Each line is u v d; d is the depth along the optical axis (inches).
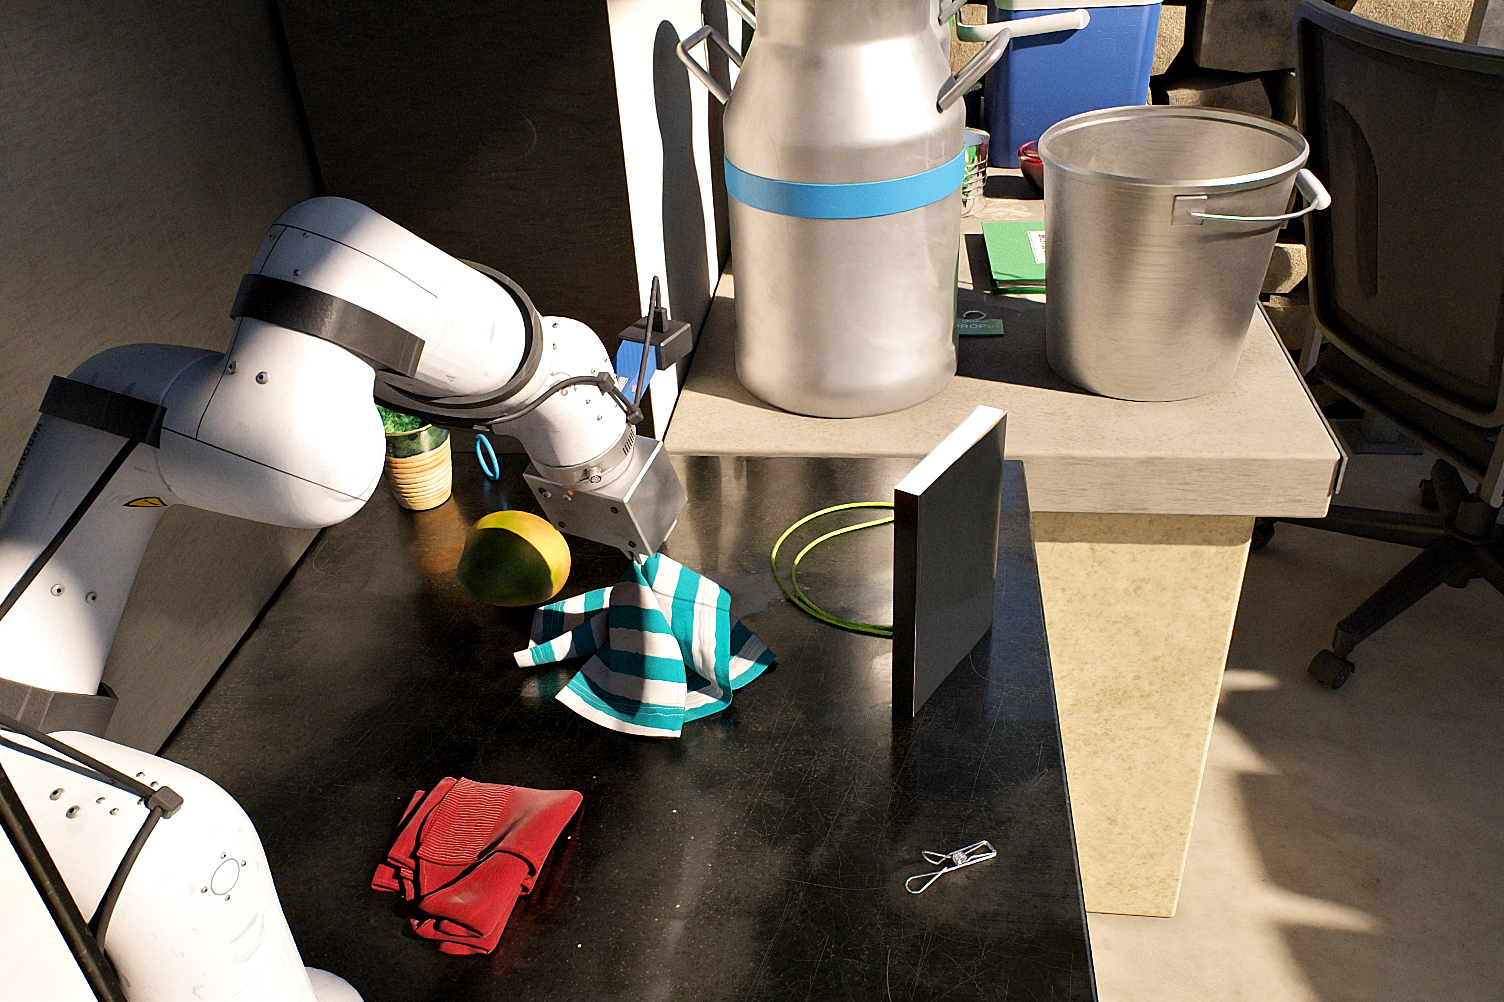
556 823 34.28
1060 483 52.01
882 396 53.98
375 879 33.68
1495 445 70.07
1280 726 79.81
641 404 51.47
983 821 34.66
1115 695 59.55
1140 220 49.36
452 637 42.94
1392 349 75.37
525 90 44.75
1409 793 74.62
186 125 39.56
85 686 24.95
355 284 22.92
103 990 16.98
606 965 31.35
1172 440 51.51
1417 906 67.90
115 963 22.05
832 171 48.51
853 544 46.38
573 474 33.12
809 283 51.39
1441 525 86.10
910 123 48.26
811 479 50.45
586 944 31.91
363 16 44.00
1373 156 69.75
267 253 23.08
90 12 35.04
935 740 37.43
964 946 31.26
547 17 43.25
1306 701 81.62
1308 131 74.84
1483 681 82.43
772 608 43.34
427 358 25.50
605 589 43.61
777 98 48.59
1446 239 67.11
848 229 49.77
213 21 41.02
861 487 49.73
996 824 34.54
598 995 30.64
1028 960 30.83
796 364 53.79
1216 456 50.50
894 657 37.51
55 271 33.70
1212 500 51.62
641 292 49.80
